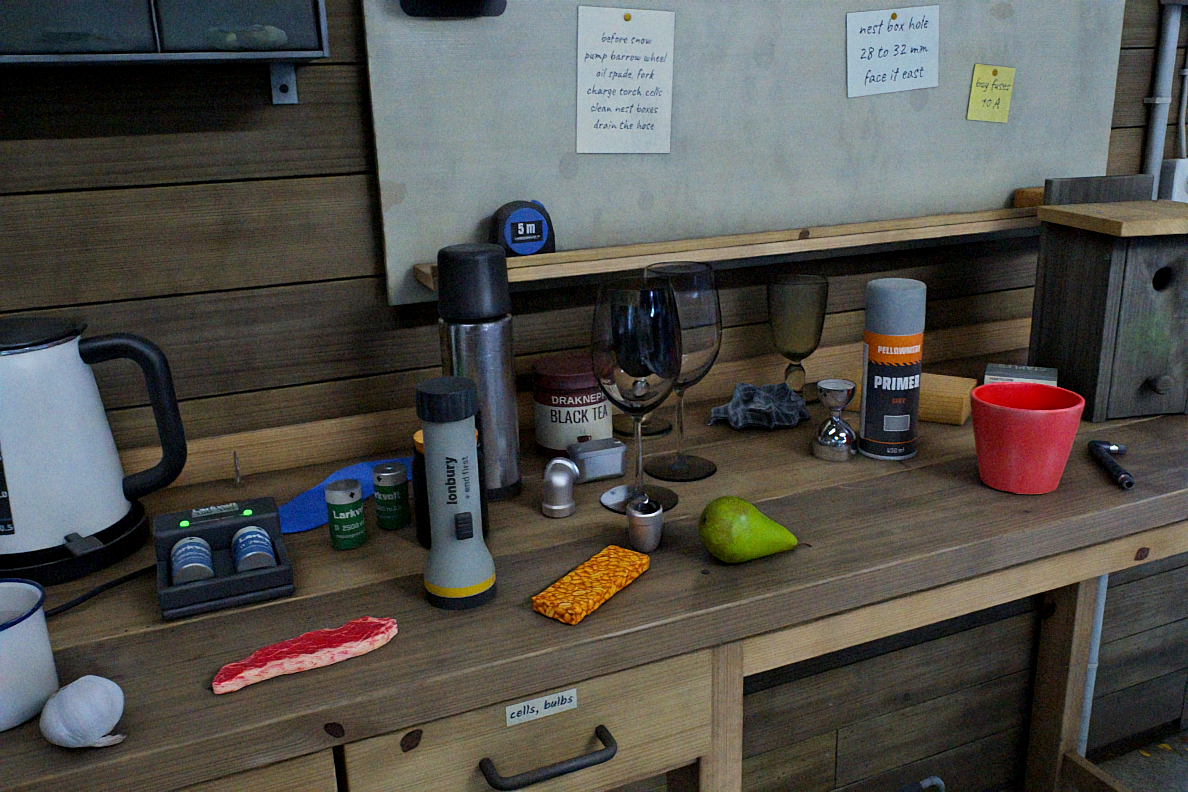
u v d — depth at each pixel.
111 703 0.672
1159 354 1.231
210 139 1.067
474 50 1.128
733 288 1.371
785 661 0.926
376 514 1.010
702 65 1.242
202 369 1.123
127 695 0.736
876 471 1.112
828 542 0.945
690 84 1.242
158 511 1.064
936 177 1.428
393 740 0.761
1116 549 1.074
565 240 1.229
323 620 0.833
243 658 0.780
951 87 1.398
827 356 1.442
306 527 1.007
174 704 0.723
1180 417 1.255
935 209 1.441
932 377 1.320
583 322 1.295
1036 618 1.794
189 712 0.713
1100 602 1.815
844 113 1.340
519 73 1.154
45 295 1.043
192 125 1.057
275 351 1.150
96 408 0.946
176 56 0.901
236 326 1.126
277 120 1.089
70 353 0.916
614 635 0.800
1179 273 1.205
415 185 1.140
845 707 1.660
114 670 0.769
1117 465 1.072
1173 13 1.528
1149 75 1.571
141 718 0.708
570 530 0.988
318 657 0.762
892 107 1.368
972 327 1.537
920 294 1.094
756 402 1.267
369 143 1.133
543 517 1.020
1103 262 1.200
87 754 0.671
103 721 0.667
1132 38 1.539
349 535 0.958
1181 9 1.530
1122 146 1.588
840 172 1.362
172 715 0.711
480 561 0.845
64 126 1.011
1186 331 1.229
